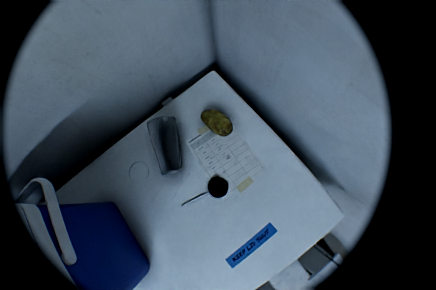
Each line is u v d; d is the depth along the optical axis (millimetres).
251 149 482
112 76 460
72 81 395
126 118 640
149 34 429
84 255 289
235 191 458
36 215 255
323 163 484
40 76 332
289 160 455
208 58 656
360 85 238
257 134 491
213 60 685
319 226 395
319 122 391
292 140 573
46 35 281
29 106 362
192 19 469
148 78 551
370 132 270
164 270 431
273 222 420
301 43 293
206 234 441
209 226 445
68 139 532
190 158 506
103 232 379
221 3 410
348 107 288
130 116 646
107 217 430
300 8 245
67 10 273
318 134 423
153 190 499
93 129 574
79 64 374
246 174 465
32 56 289
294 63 343
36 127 418
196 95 562
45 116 414
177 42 505
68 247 258
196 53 594
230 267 407
